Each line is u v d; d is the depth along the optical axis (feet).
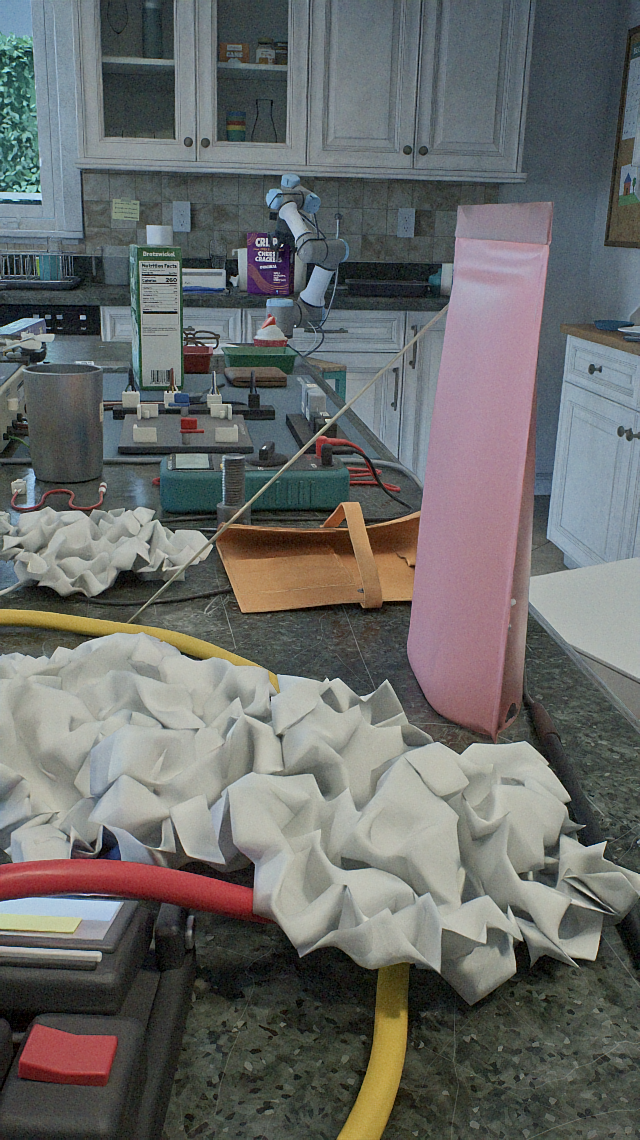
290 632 2.256
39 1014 1.006
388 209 13.788
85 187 13.211
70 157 13.050
